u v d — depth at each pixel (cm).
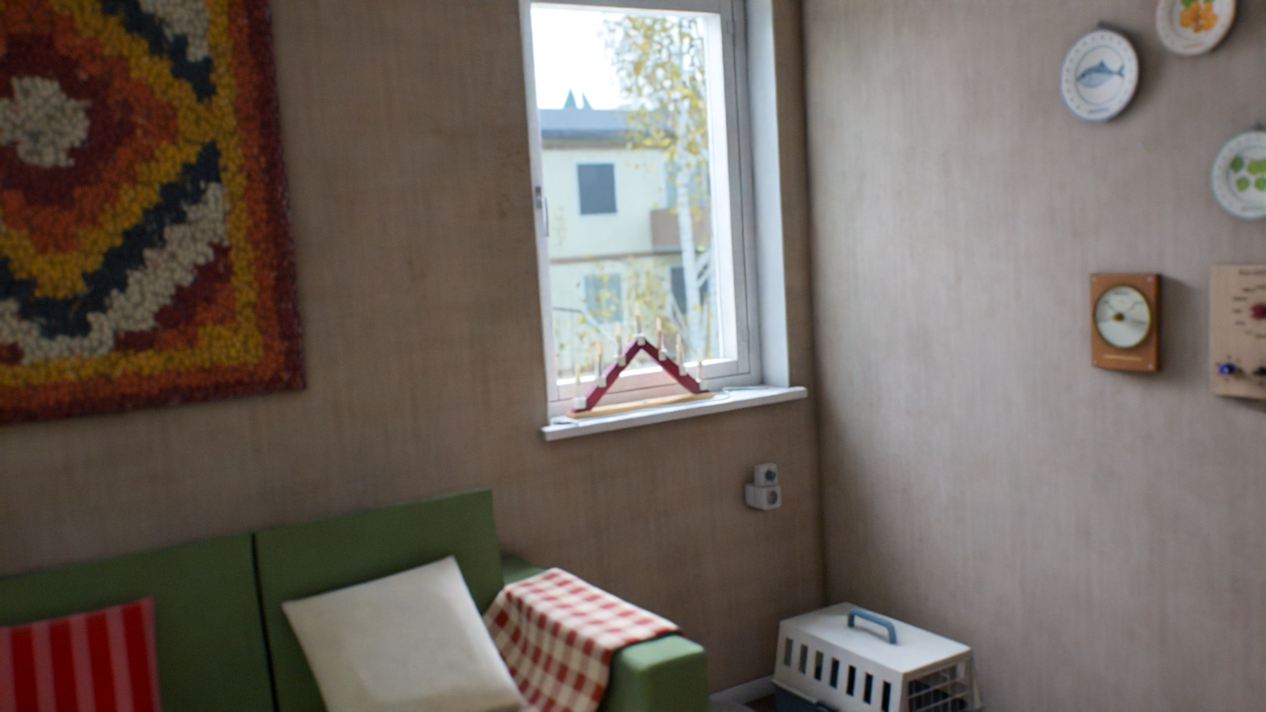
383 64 259.8
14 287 220.6
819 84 319.6
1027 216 263.7
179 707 216.9
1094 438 254.9
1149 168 235.9
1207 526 233.9
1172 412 237.7
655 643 218.1
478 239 275.3
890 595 318.5
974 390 283.5
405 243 265.6
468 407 277.0
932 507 300.6
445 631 228.4
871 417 316.8
